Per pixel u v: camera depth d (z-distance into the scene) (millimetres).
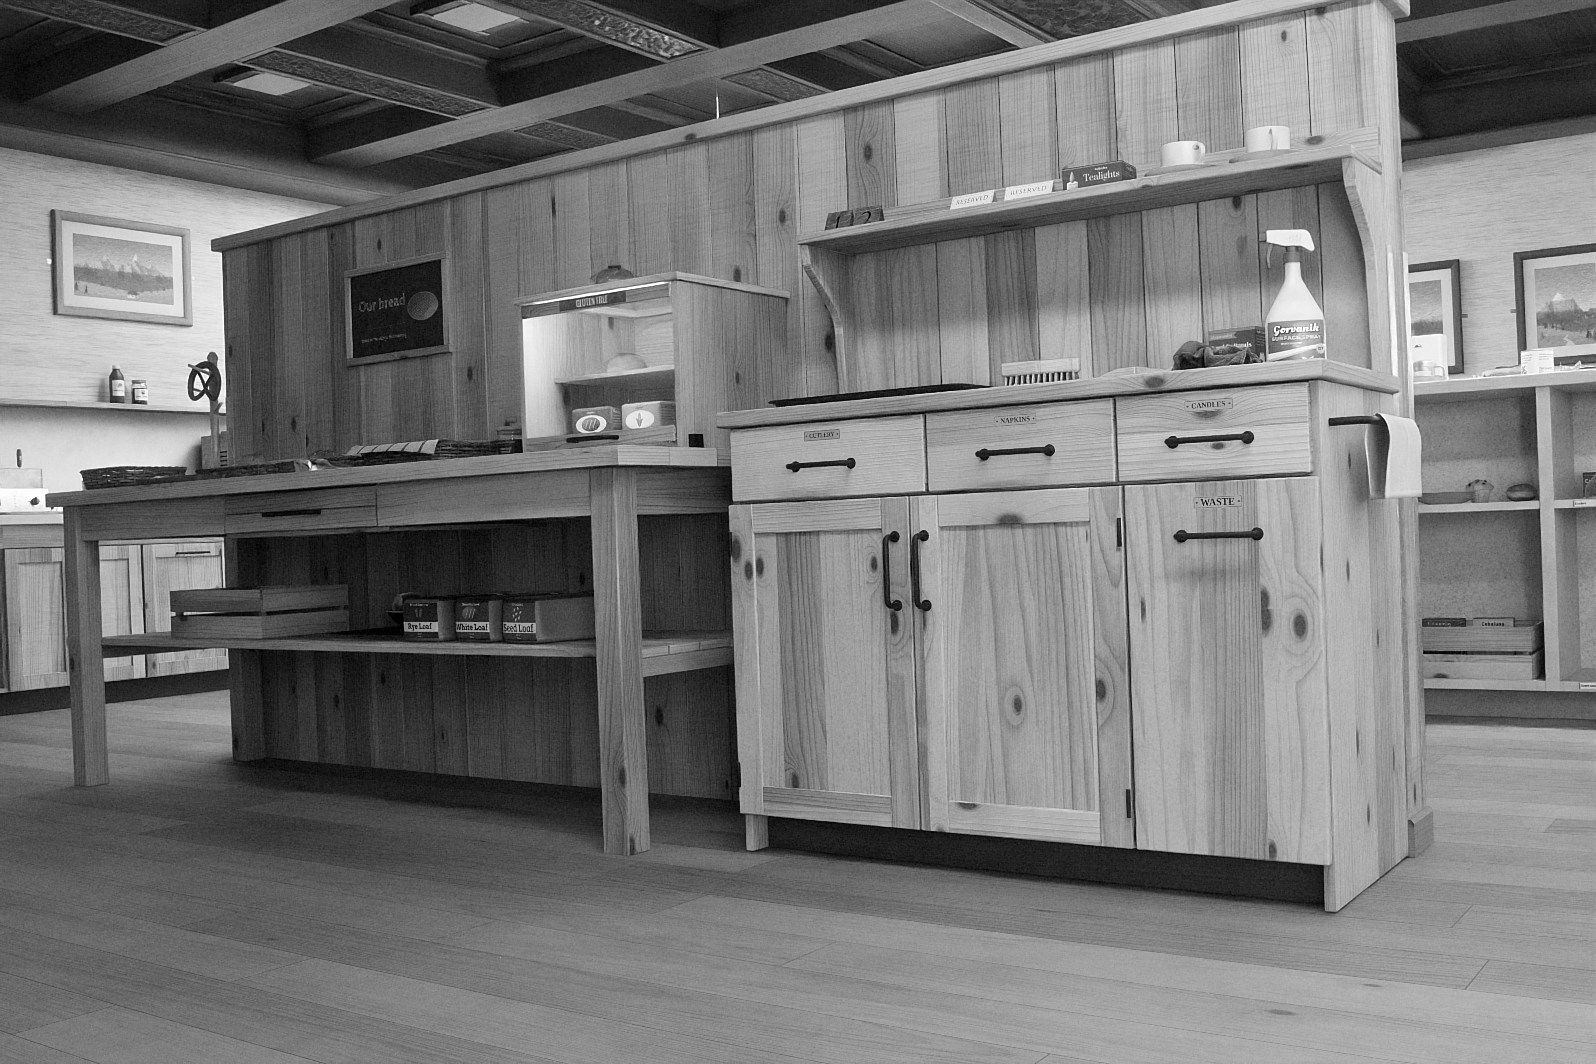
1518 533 4994
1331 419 2522
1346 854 2543
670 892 2837
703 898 2781
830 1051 1935
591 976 2307
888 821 2955
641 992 2217
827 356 3605
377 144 7853
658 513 3324
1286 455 2502
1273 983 2137
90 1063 1965
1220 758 2576
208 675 7214
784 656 3094
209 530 3998
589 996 2205
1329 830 2478
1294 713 2503
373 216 4511
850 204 3559
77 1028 2114
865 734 2988
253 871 3136
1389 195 2905
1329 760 2493
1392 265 2898
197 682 7165
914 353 3449
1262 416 2524
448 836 3451
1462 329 8319
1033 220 3206
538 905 2769
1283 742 2515
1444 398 4933
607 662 3189
